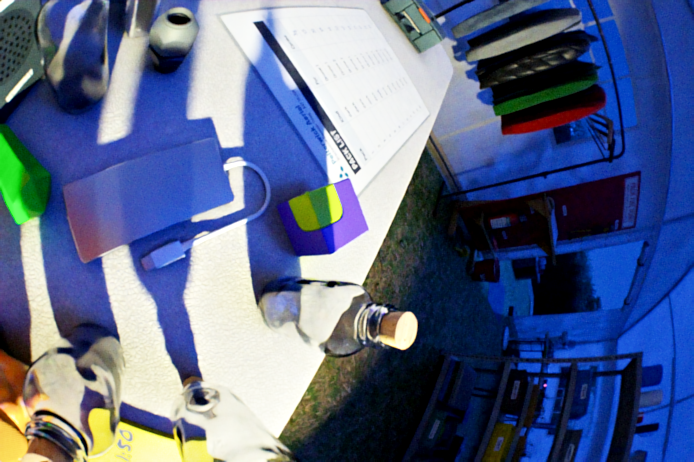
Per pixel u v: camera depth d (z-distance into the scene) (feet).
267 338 0.497
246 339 0.465
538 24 2.209
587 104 2.521
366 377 3.810
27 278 0.180
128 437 0.220
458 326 6.465
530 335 11.030
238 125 0.530
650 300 4.921
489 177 6.275
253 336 0.477
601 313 7.030
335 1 0.892
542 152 4.920
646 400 1.315
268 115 0.590
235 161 0.500
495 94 3.877
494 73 3.133
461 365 4.992
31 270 0.190
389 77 1.042
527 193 5.925
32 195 0.174
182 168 0.410
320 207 0.491
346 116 0.787
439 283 5.909
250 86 0.562
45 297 0.203
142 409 0.277
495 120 5.085
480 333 7.785
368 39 0.996
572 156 4.462
